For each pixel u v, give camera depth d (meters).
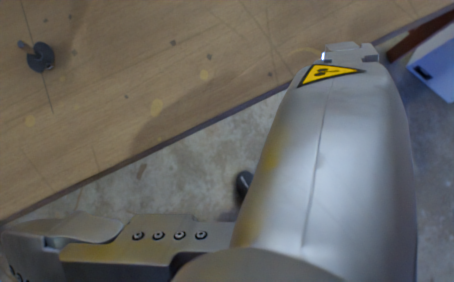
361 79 0.094
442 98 1.157
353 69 0.101
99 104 0.361
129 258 0.088
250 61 0.366
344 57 0.136
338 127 0.077
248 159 1.136
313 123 0.081
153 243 0.093
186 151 1.138
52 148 0.356
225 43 0.367
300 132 0.081
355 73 0.098
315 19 0.370
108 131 0.358
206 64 0.365
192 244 0.090
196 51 0.366
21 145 0.356
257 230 0.068
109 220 0.107
